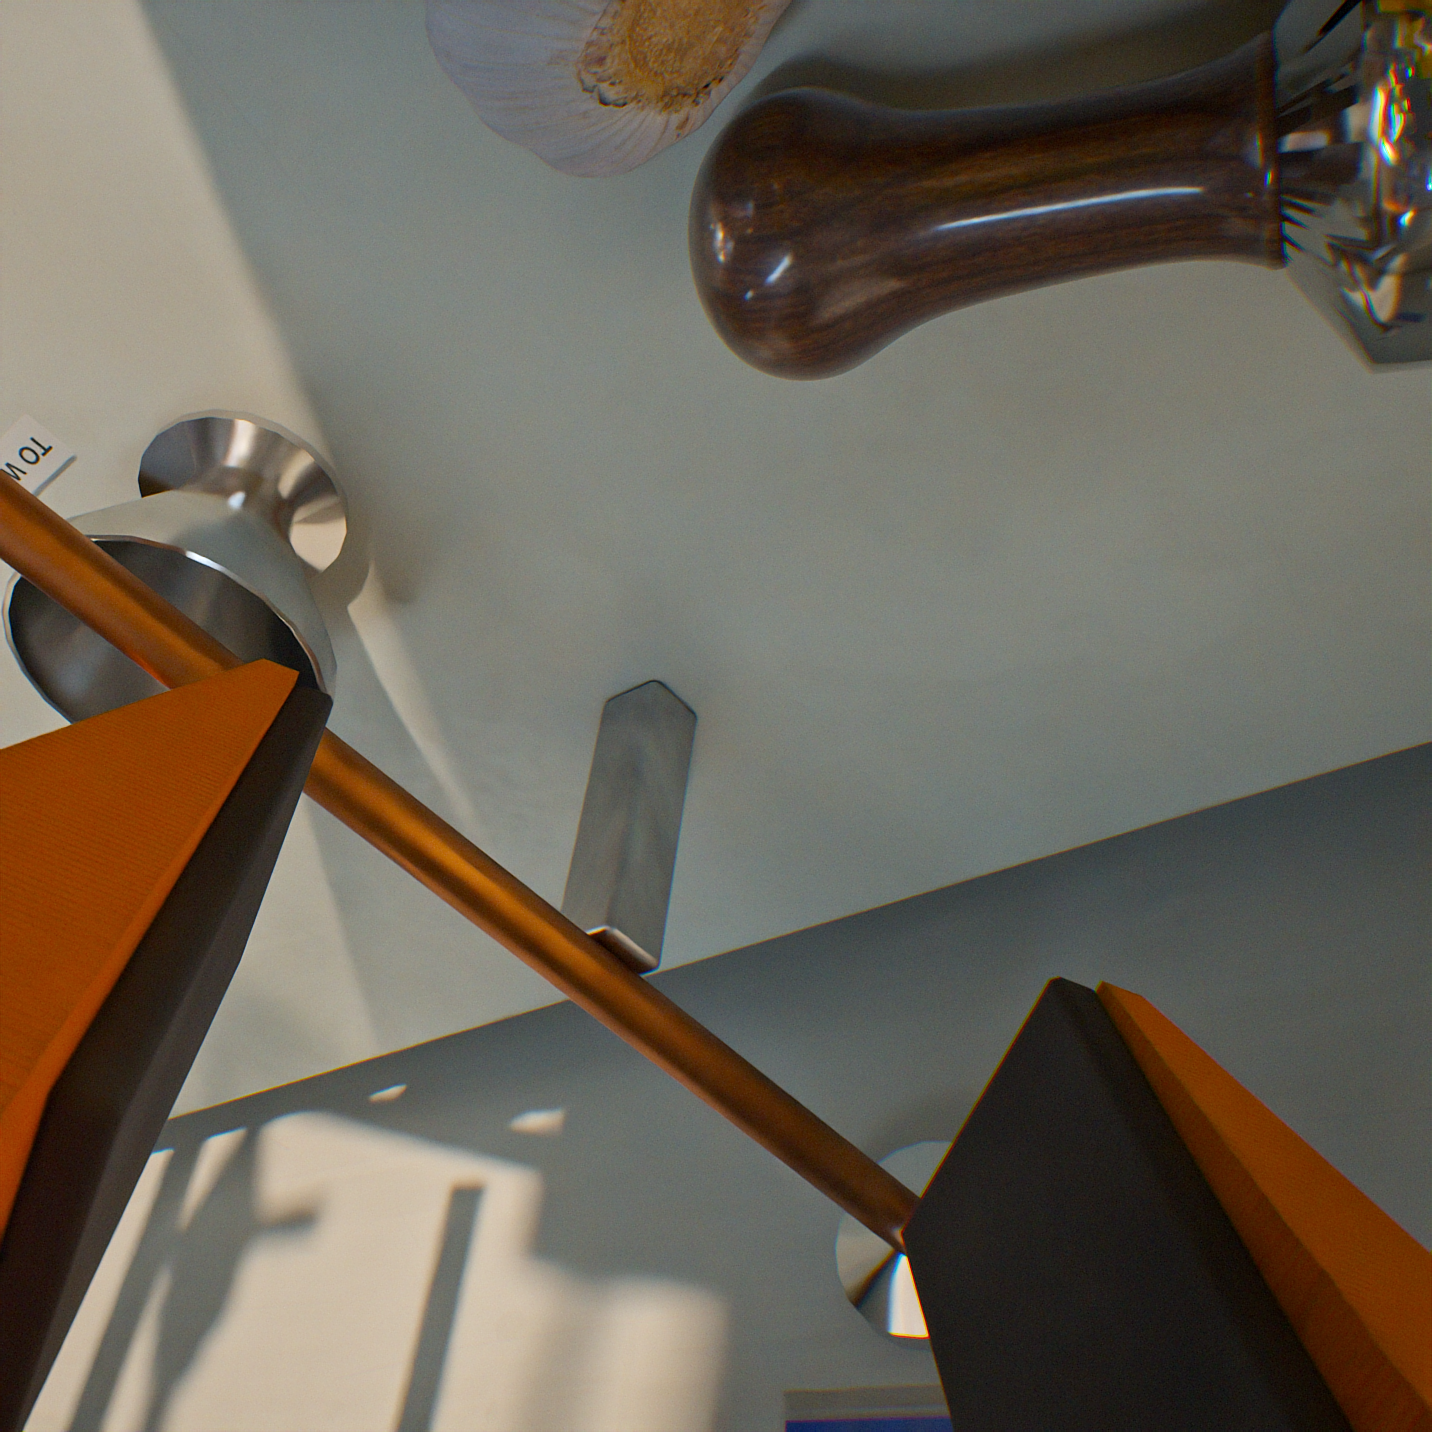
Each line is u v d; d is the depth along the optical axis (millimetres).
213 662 247
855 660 299
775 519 281
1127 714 287
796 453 270
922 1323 293
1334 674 266
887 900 347
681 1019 280
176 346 299
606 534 297
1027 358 243
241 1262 505
